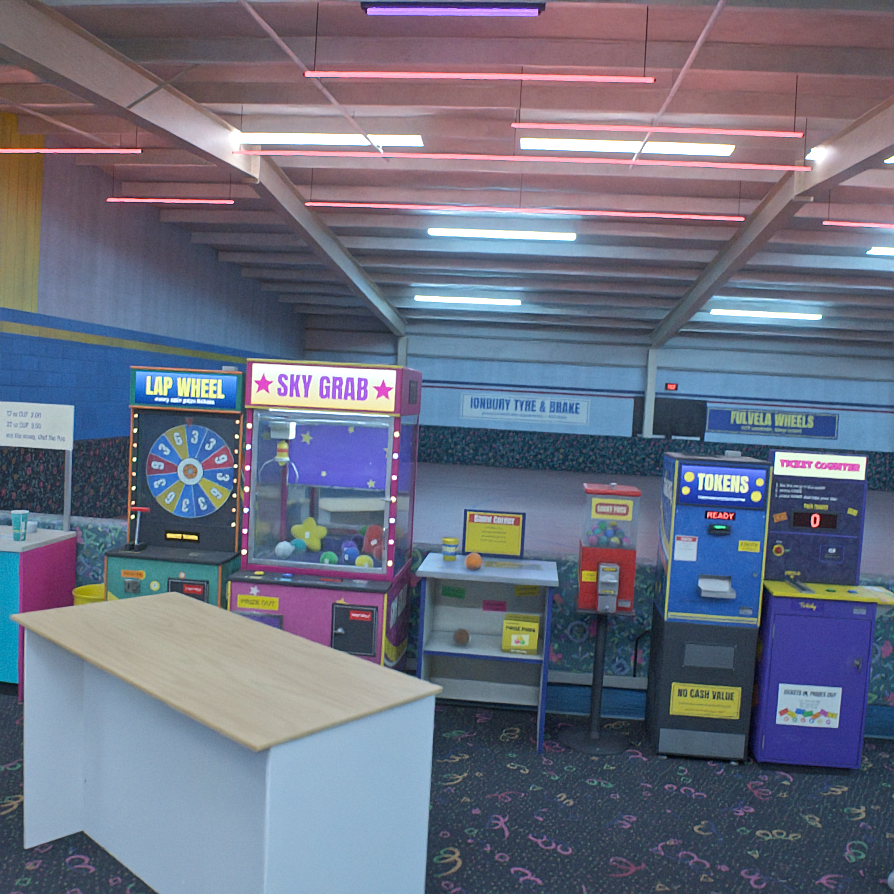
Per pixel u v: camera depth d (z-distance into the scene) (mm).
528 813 3651
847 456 4279
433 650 4349
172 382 4509
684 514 4195
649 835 3504
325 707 2331
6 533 4860
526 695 4703
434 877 3113
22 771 3738
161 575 4349
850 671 4099
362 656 4022
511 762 4172
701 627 4214
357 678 2587
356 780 2321
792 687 4132
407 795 2483
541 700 4276
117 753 3067
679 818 3664
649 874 3201
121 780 3051
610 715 4846
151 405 4529
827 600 4094
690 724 4244
